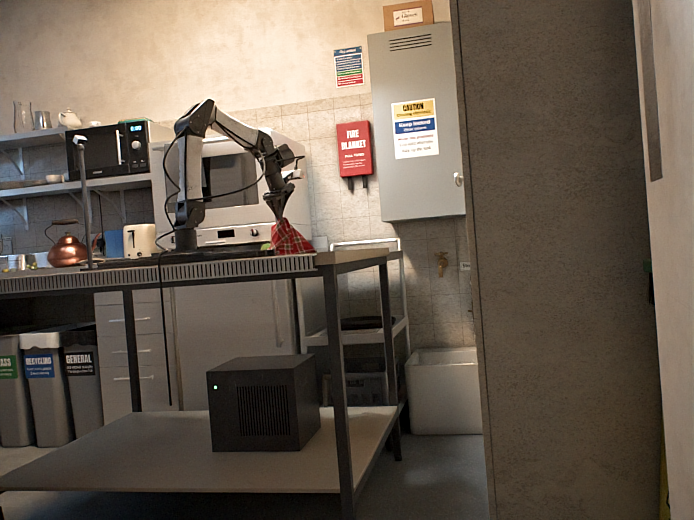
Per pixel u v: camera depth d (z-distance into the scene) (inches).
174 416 102.55
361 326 113.12
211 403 81.47
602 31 56.01
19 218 150.04
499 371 58.88
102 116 144.32
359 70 130.37
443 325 128.01
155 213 114.55
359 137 129.23
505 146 58.18
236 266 64.47
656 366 55.79
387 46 117.25
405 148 117.01
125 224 143.70
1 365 123.28
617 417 56.65
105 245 143.80
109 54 143.47
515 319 58.41
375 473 93.75
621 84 55.78
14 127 149.72
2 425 124.15
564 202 57.15
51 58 146.91
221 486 68.96
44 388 121.14
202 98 138.61
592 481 57.29
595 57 56.20
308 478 69.29
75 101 145.80
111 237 134.22
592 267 56.76
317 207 133.31
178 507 86.68
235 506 85.43
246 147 76.76
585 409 57.24
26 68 148.51
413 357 119.27
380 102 117.84
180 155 71.16
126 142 125.71
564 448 57.76
